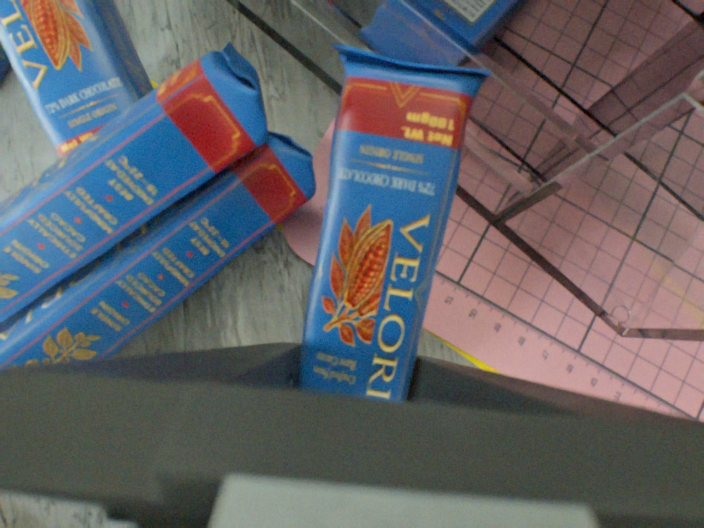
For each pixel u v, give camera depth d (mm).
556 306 139
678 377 138
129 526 130
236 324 138
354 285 101
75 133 117
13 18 111
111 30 119
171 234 103
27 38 112
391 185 94
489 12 124
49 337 99
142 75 131
